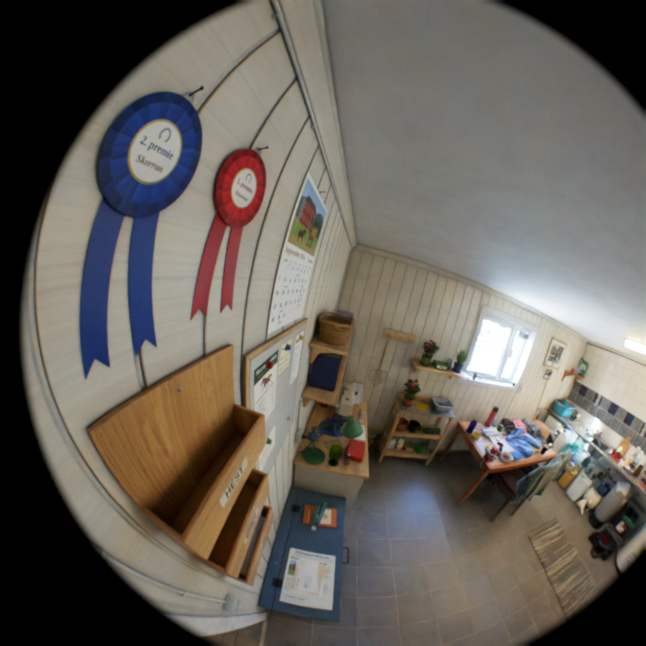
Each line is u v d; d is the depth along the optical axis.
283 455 0.845
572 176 0.199
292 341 0.671
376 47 0.090
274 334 0.519
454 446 2.498
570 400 2.397
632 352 1.066
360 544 1.053
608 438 1.262
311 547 0.707
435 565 0.843
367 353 2.144
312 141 0.327
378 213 0.950
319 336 1.185
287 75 0.117
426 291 2.028
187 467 0.163
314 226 0.587
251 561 0.204
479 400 2.341
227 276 0.250
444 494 1.744
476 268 1.439
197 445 0.197
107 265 0.054
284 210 0.363
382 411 2.304
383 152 0.430
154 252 0.107
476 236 0.840
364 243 1.779
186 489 0.147
